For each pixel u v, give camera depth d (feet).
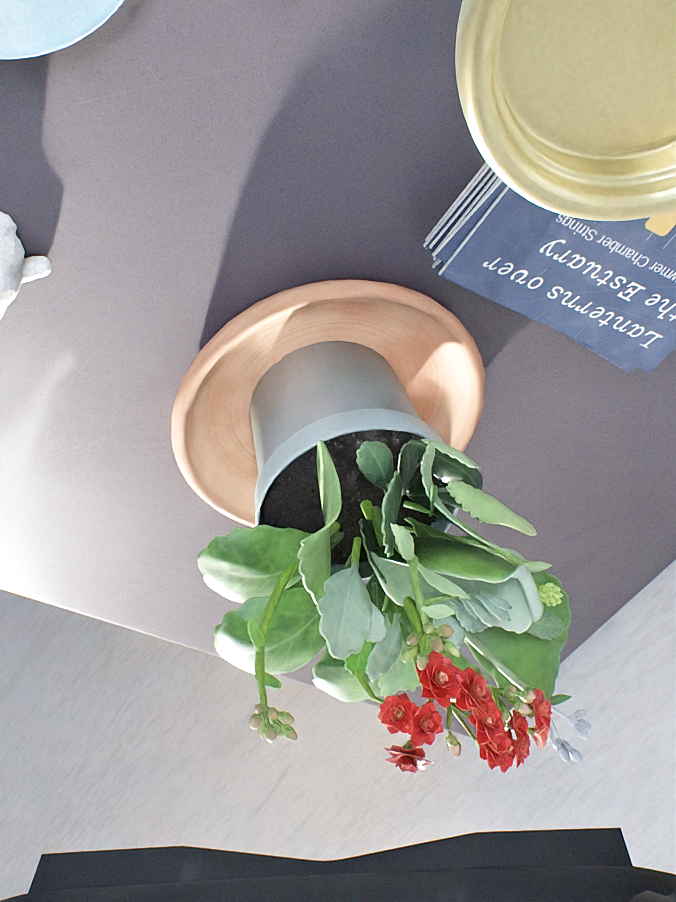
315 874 0.249
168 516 2.685
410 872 0.244
